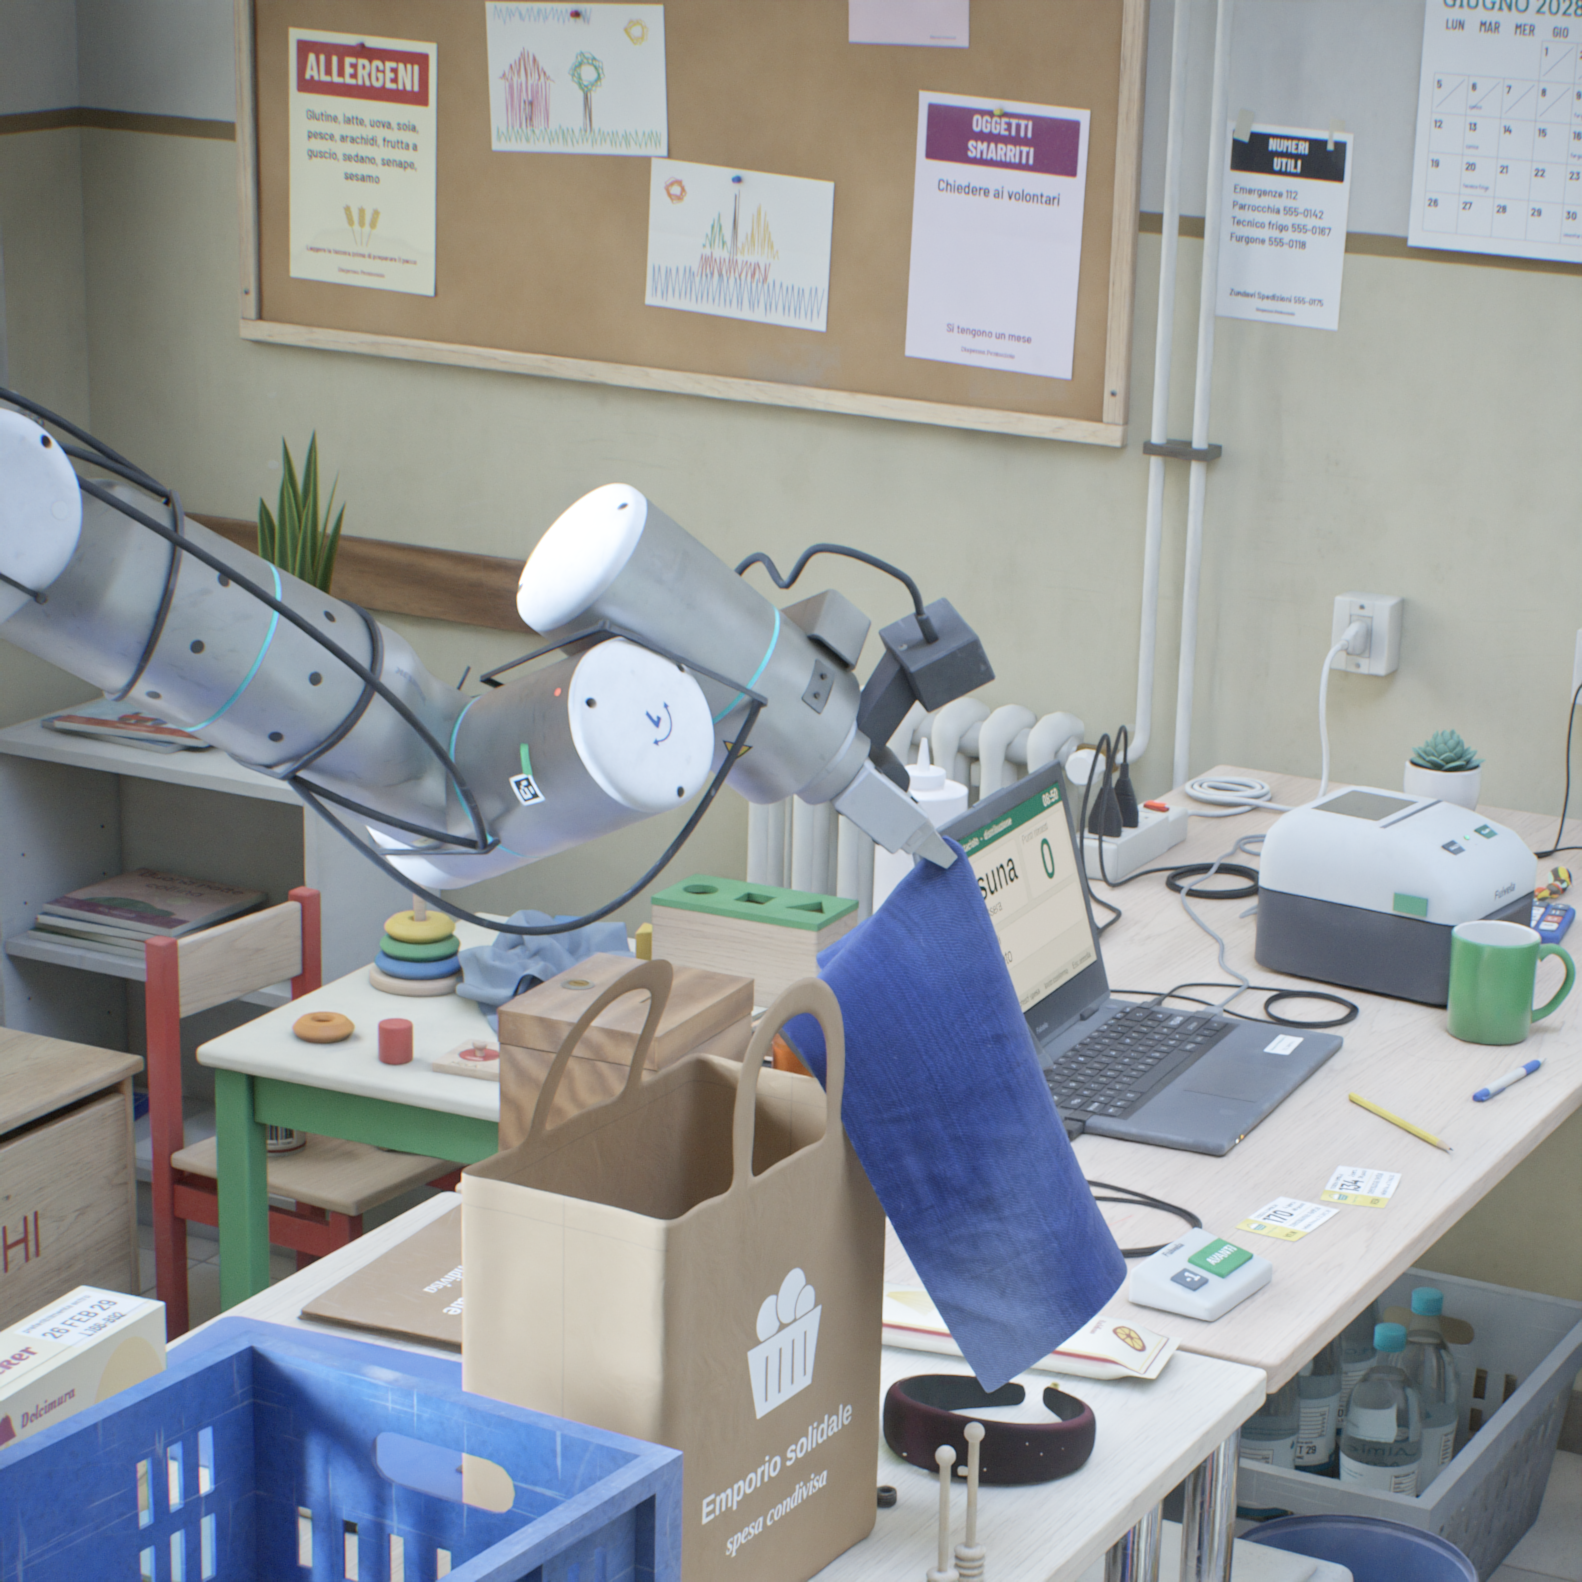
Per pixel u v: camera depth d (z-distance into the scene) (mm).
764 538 4718
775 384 4631
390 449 4906
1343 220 4300
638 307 4687
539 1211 2289
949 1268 2435
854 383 4595
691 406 4708
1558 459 4275
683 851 4892
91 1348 2424
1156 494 4446
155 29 4875
